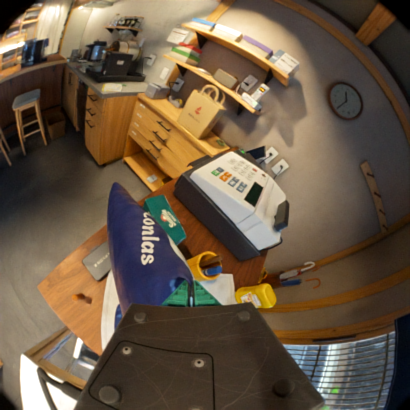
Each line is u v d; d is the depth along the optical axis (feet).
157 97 2.890
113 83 2.229
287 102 2.190
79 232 2.960
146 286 0.409
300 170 2.913
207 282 1.305
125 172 4.649
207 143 3.001
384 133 1.139
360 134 1.594
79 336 0.501
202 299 0.334
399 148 0.973
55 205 2.705
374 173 1.749
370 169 1.759
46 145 2.856
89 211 3.368
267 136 2.896
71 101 2.880
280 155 2.992
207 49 2.040
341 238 3.048
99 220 3.466
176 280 0.411
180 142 3.089
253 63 1.934
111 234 0.629
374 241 2.324
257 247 1.431
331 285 2.963
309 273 4.108
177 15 1.332
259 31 1.274
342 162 2.196
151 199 0.765
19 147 1.896
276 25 0.989
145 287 0.410
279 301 4.242
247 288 1.244
